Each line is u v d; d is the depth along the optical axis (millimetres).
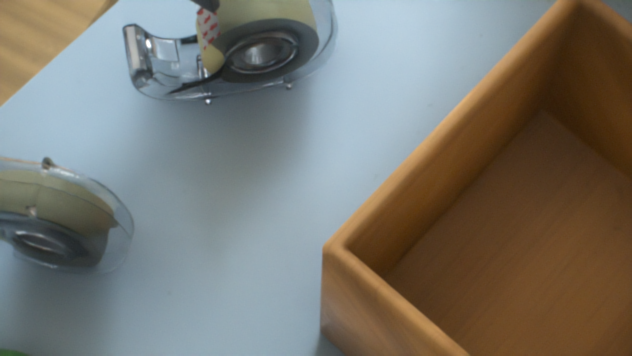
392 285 558
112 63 611
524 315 552
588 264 562
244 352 553
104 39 616
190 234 576
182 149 593
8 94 709
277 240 575
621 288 557
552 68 550
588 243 566
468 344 547
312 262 570
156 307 562
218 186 585
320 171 588
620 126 551
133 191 584
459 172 537
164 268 569
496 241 566
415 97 604
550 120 591
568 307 554
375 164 590
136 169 588
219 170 588
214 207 581
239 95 604
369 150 593
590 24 511
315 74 609
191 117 599
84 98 603
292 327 558
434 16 622
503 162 582
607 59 520
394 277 559
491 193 576
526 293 556
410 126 598
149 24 620
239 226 577
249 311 561
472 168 555
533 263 562
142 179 586
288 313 561
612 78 528
